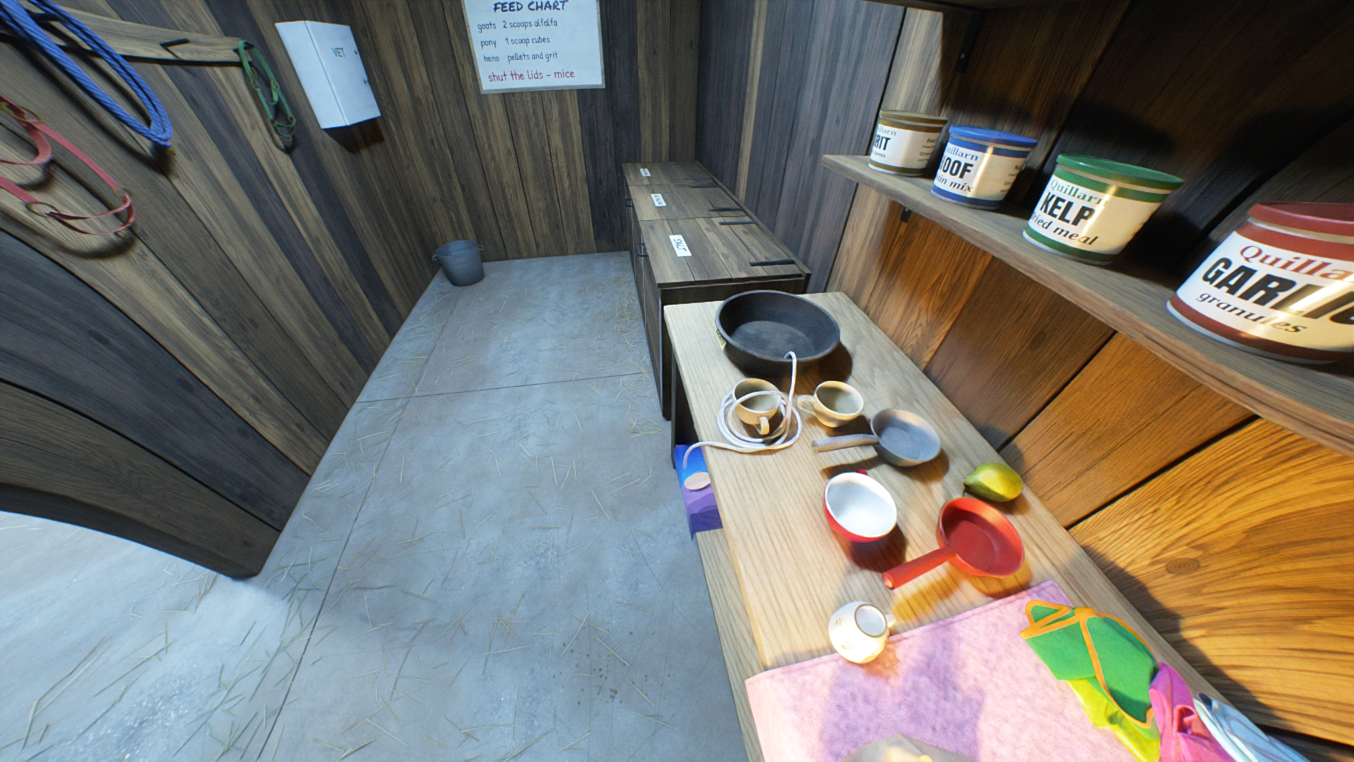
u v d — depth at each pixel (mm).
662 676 974
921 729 360
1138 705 342
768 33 1337
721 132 2054
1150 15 371
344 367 1714
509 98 2252
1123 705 345
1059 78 474
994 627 436
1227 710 347
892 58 787
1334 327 234
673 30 2158
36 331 691
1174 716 324
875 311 988
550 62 2155
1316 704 328
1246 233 261
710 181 2195
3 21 706
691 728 880
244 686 876
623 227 2992
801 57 1153
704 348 901
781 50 1270
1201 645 384
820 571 508
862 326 980
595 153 2578
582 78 2246
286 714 840
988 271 649
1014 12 513
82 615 987
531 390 1854
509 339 2176
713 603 966
